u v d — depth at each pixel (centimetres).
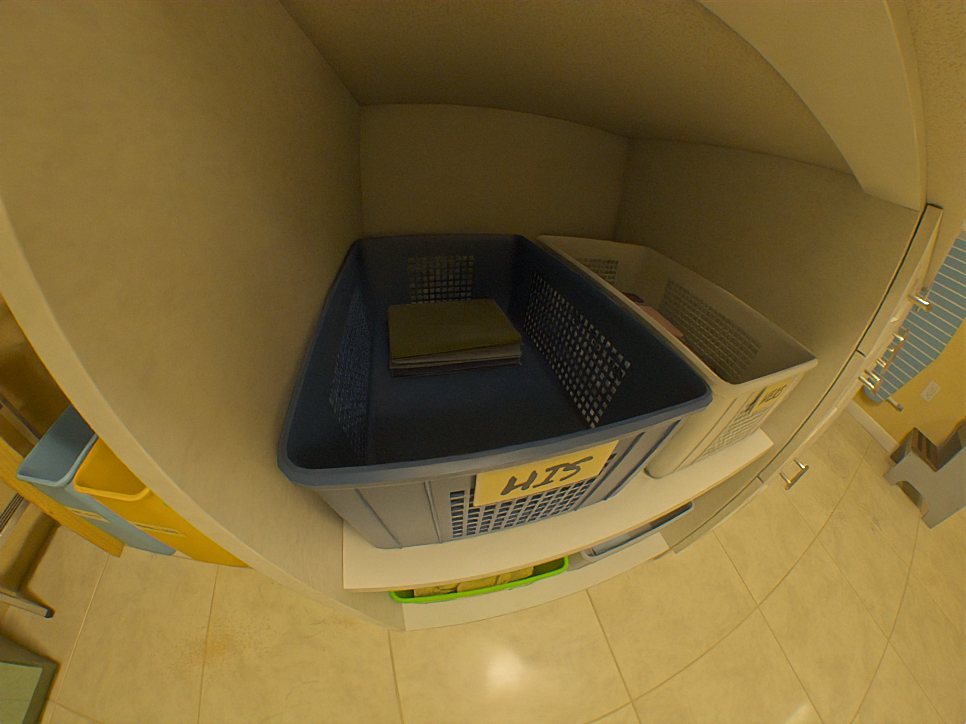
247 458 10.5
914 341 52.2
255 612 40.2
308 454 14.3
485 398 36.9
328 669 34.5
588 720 27.7
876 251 13.4
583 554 39.2
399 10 11.5
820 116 7.9
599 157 54.5
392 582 18.9
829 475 65.8
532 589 45.7
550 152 52.6
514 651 42.1
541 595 44.5
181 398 6.8
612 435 14.3
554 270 38.4
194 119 5.7
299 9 9.0
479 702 32.6
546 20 12.4
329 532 18.9
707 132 27.8
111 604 24.7
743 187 30.4
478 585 44.7
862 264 15.5
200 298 8.1
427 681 35.9
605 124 44.3
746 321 34.0
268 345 14.2
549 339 40.6
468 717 29.9
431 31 15.1
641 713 26.6
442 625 39.3
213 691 22.1
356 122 38.8
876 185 10.0
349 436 23.8
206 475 7.4
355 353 31.8
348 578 18.5
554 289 38.7
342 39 14.6
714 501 40.3
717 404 19.1
